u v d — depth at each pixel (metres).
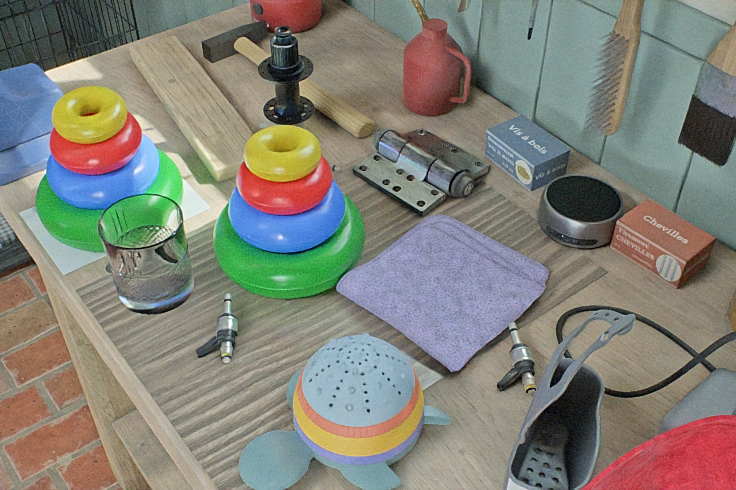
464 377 0.810
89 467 1.754
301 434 0.732
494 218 0.973
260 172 0.820
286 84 1.024
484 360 0.825
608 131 0.939
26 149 1.050
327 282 0.869
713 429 0.660
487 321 0.837
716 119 0.815
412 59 1.079
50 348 1.984
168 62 1.185
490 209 0.984
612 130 0.940
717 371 0.722
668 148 0.957
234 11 1.331
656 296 0.885
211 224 0.970
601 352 0.831
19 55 2.510
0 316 2.060
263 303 0.879
